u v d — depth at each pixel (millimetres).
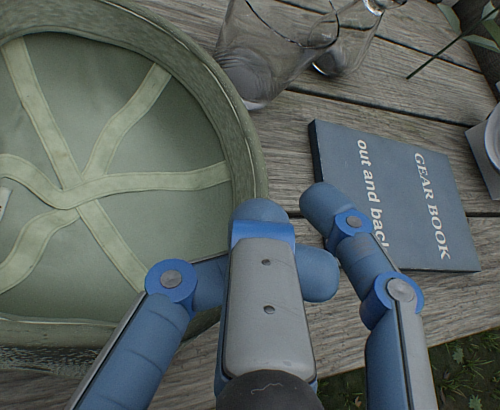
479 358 1383
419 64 507
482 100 562
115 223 218
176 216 234
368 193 328
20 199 184
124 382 86
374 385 95
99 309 177
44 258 188
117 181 228
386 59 468
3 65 196
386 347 100
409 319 105
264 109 327
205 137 239
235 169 216
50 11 191
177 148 248
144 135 244
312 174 324
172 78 234
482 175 467
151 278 109
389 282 115
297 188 309
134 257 213
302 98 358
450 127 478
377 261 123
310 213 149
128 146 234
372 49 461
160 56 223
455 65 565
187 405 206
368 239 131
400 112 443
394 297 111
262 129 317
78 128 227
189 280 110
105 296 190
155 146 247
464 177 445
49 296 176
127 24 208
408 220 340
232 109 209
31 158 196
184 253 222
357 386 1085
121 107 241
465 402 1264
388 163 360
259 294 68
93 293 189
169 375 207
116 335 95
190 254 221
